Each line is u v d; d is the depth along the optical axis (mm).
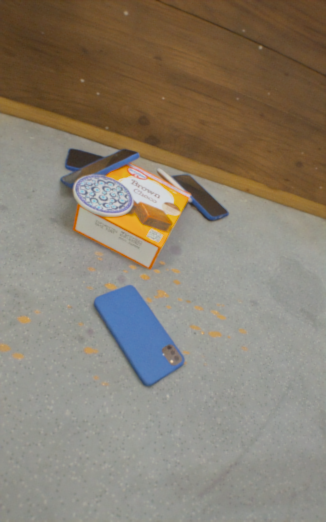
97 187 549
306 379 524
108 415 389
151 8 558
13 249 495
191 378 458
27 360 398
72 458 347
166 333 477
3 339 404
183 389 443
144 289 531
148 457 374
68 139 732
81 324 454
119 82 660
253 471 401
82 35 594
